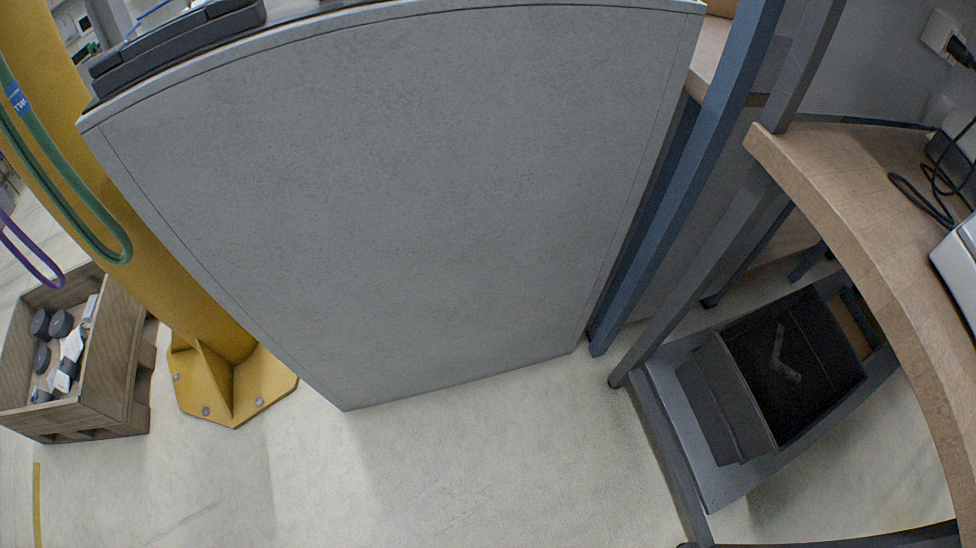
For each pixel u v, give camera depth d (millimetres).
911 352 231
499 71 366
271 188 396
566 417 1051
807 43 276
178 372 1067
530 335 949
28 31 222
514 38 338
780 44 371
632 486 933
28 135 314
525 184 517
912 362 229
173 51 243
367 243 522
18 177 2111
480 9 304
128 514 776
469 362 981
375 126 379
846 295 1004
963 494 139
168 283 750
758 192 436
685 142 555
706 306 1241
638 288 814
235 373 1081
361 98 347
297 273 525
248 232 434
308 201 430
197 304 856
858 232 291
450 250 589
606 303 1009
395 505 909
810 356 802
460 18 307
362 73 325
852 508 792
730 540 815
